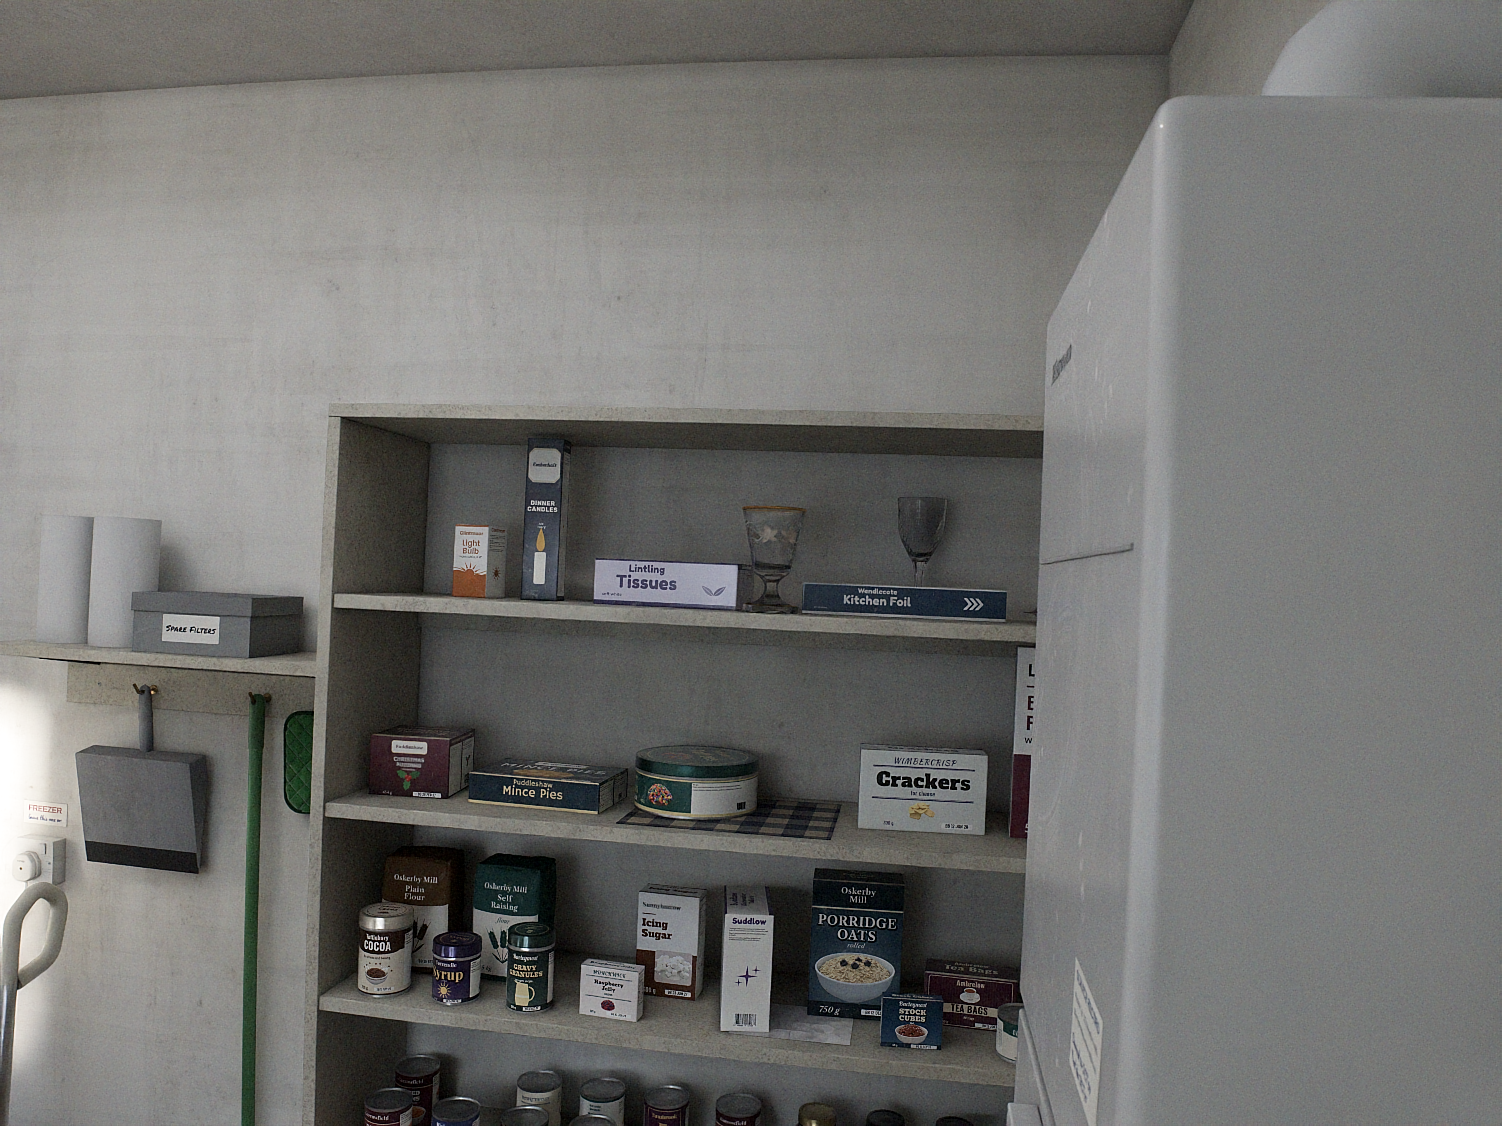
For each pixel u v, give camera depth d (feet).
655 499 6.117
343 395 6.410
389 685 5.922
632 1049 6.069
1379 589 1.426
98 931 6.583
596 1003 5.222
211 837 6.478
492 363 6.277
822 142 6.022
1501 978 1.391
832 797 5.937
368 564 5.639
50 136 6.760
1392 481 1.426
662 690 6.088
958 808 5.236
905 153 5.954
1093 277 2.020
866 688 5.923
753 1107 5.632
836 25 5.643
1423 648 1.416
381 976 5.301
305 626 6.414
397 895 5.668
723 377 6.076
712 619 5.022
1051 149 5.838
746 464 6.046
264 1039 6.402
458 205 6.330
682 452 6.100
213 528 6.518
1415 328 1.425
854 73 6.004
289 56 6.187
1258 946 1.438
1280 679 1.442
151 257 6.625
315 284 6.454
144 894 6.539
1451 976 1.400
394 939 5.327
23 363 6.747
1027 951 2.598
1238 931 1.443
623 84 6.199
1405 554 1.422
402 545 6.014
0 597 6.735
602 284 6.190
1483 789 1.400
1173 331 1.476
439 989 5.268
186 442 6.559
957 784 5.238
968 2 5.347
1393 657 1.421
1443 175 1.423
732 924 5.116
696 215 6.119
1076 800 1.980
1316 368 1.444
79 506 6.662
